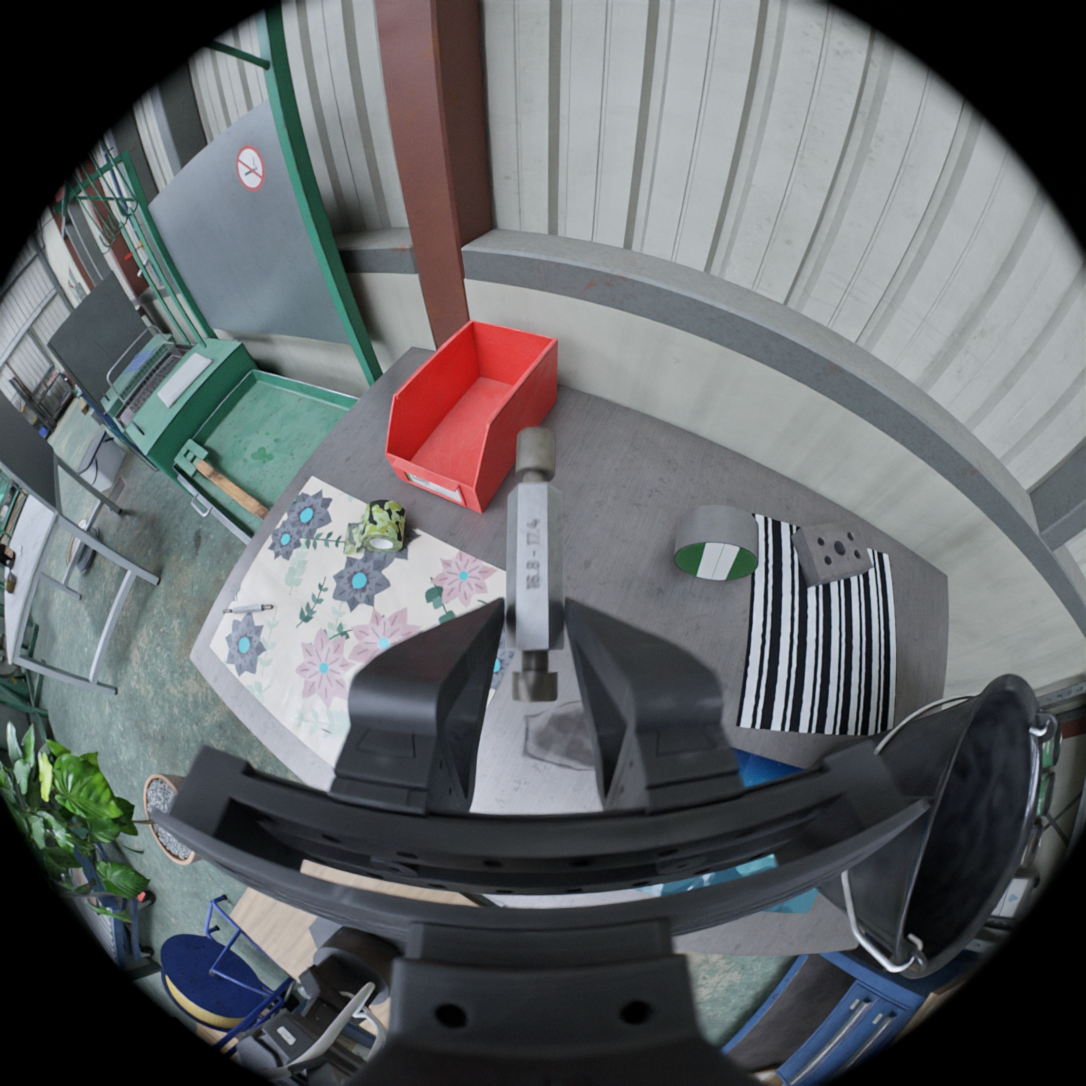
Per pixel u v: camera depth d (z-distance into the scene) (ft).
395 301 1.940
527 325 1.793
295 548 1.597
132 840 2.080
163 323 3.410
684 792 0.182
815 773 0.187
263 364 3.355
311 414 2.611
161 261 1.935
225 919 2.012
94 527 4.716
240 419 2.652
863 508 1.689
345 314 1.842
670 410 1.892
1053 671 1.147
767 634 1.452
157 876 1.926
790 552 1.616
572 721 1.321
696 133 0.806
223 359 2.428
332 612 1.471
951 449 1.055
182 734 3.300
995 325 0.626
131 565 3.587
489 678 0.387
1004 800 0.411
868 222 0.751
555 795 1.201
